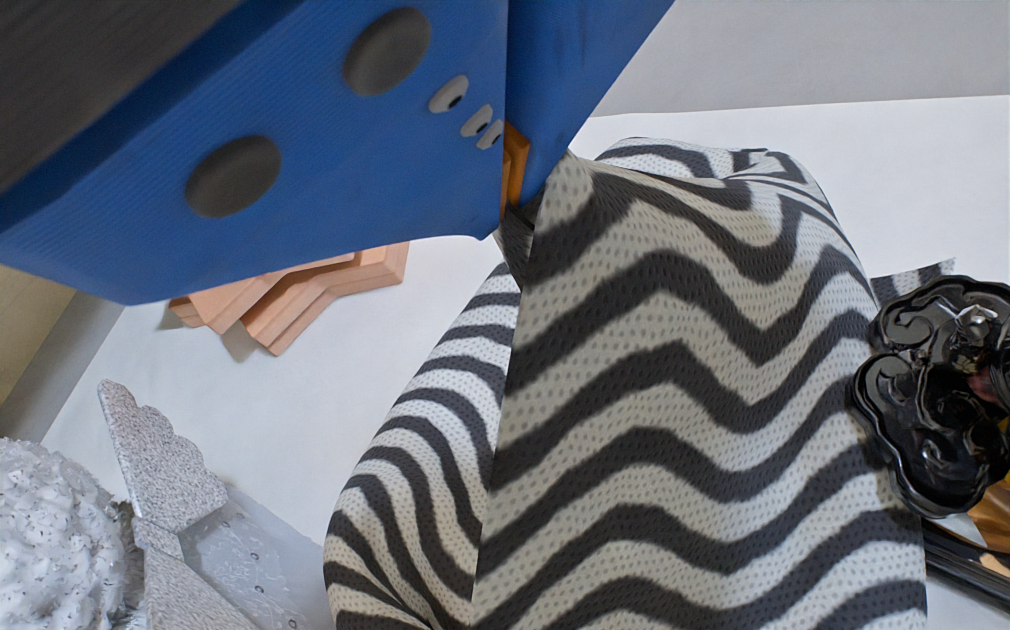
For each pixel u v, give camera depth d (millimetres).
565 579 129
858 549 166
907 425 164
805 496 165
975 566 177
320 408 312
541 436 113
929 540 183
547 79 61
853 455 169
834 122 275
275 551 247
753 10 323
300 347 336
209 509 229
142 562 195
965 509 154
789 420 161
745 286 139
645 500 136
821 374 166
